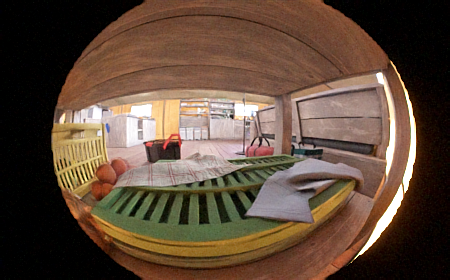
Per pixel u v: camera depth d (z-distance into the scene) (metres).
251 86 0.439
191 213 0.110
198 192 0.164
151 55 0.152
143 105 3.678
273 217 0.093
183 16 0.059
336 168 0.200
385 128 0.204
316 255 0.051
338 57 0.116
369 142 0.363
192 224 0.090
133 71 0.191
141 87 0.325
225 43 0.162
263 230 0.078
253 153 1.258
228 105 4.740
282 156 0.465
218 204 0.165
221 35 0.133
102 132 0.246
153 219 0.081
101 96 0.239
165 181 0.186
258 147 1.243
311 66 0.206
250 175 0.246
